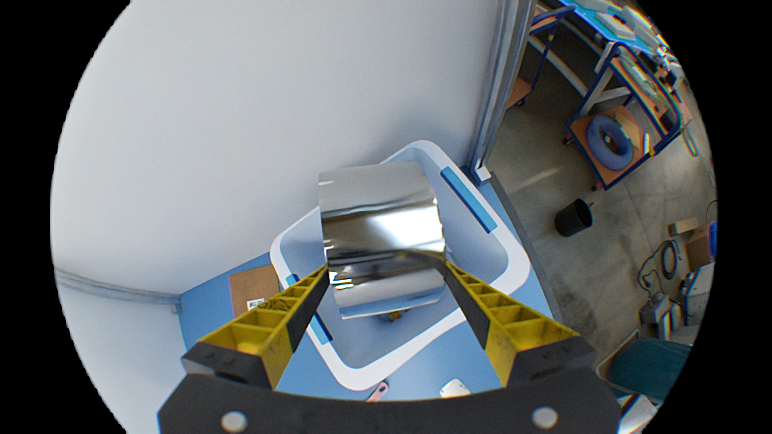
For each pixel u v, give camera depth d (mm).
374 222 154
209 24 152
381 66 307
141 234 371
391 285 159
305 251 461
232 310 722
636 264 1073
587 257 1183
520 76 1622
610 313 1044
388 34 259
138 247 399
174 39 140
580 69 1563
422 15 242
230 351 64
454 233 505
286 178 461
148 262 474
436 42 291
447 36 284
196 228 464
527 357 61
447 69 348
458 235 488
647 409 111
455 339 595
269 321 98
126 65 118
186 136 262
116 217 285
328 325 360
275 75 255
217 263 675
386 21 239
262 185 447
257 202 490
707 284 397
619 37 630
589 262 1172
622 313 1017
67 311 185
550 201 1325
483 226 344
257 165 391
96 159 172
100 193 218
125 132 186
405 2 219
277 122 328
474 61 344
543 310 568
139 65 133
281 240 385
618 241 1153
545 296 581
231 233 554
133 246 384
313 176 494
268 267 738
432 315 376
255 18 175
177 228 427
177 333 704
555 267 1215
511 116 1530
